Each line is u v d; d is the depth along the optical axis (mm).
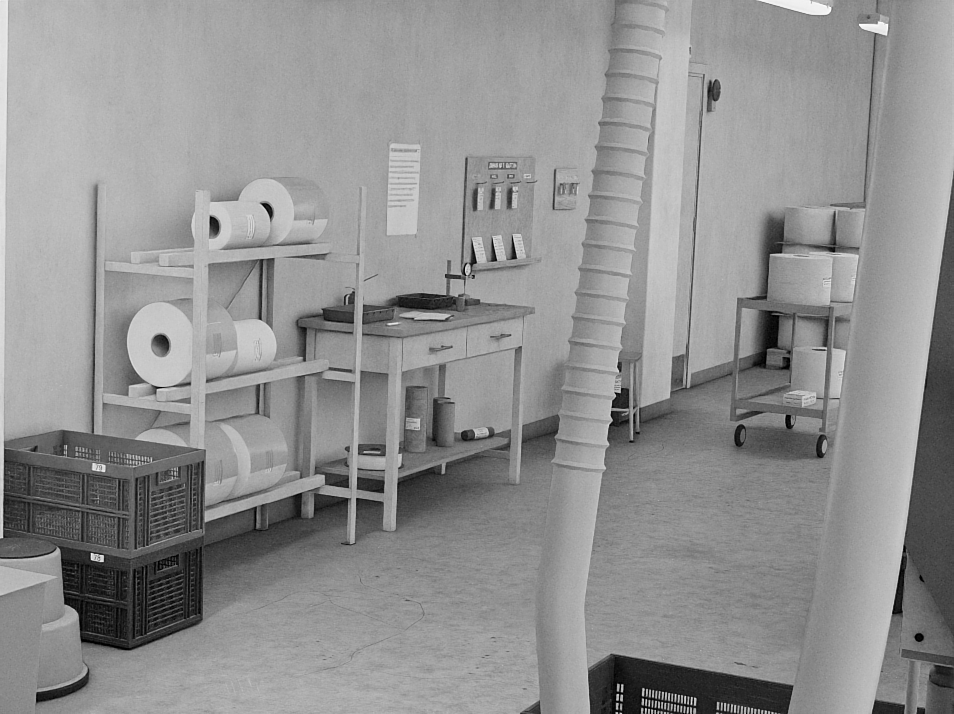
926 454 1706
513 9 9104
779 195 13537
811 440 10143
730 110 12320
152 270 6167
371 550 7096
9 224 5865
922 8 367
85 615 5696
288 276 7432
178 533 5820
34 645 4813
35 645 4817
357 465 7609
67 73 6052
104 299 6351
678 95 10573
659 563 7083
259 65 7089
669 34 10345
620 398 10509
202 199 6041
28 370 6020
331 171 7660
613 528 7675
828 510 376
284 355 7463
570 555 869
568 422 871
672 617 6296
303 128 7426
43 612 5159
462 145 8739
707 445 9835
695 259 11924
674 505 8205
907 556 1744
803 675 375
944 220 372
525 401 9700
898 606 6461
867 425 369
